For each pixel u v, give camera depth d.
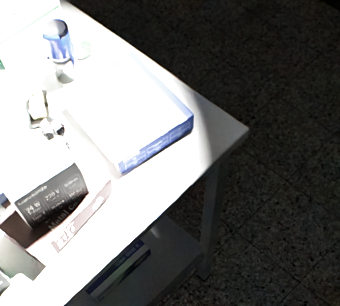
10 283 0.739
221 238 1.575
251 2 1.940
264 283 1.506
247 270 1.527
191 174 0.787
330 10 1.888
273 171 1.649
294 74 1.790
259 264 1.530
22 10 0.830
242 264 1.536
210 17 1.931
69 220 0.729
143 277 1.293
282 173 1.643
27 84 0.889
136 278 1.294
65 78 0.886
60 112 0.858
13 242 0.756
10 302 0.734
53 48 0.789
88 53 0.876
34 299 0.732
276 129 1.709
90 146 0.825
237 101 1.769
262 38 1.867
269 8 1.920
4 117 0.865
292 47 1.838
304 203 1.594
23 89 0.885
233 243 1.565
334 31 1.848
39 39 0.899
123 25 1.958
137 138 0.777
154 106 0.797
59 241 0.736
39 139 0.841
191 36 1.903
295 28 1.870
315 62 1.802
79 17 0.939
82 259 0.749
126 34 1.938
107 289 1.252
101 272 0.753
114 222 0.768
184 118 0.782
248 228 1.579
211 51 1.866
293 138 1.689
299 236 1.553
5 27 0.833
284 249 1.541
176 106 0.793
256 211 1.599
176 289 1.525
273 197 1.612
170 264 1.299
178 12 1.956
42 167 0.653
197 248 1.309
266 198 1.613
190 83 1.819
